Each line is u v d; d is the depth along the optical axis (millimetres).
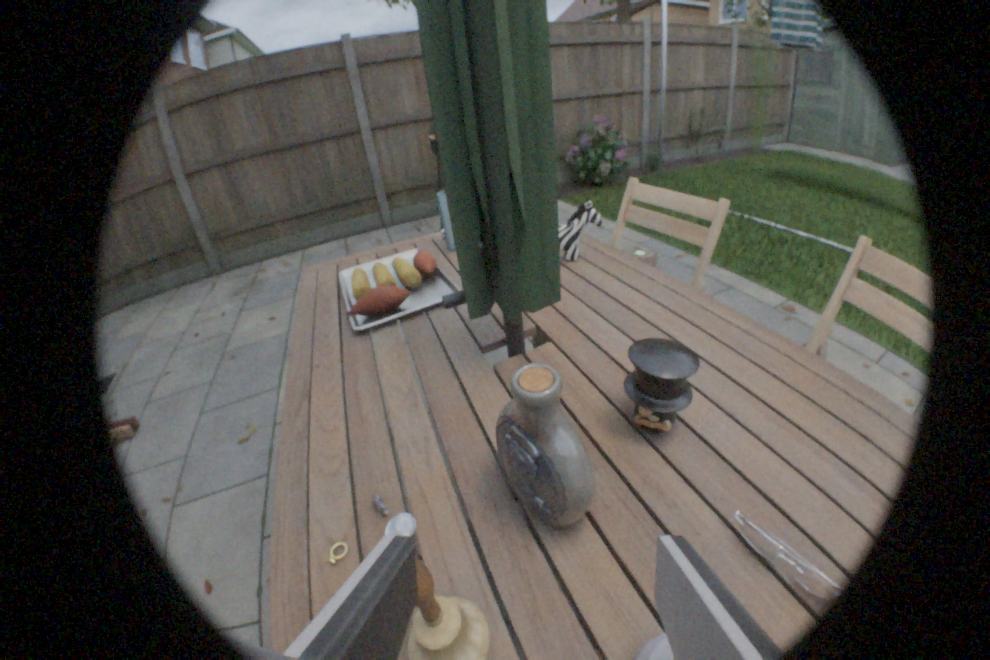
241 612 956
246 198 3452
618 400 578
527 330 773
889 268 760
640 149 5197
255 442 1576
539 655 313
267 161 3404
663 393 470
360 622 67
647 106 4899
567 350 697
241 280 3314
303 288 1078
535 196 564
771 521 386
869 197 3397
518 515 438
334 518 452
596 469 480
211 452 1536
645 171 5089
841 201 3306
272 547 420
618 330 746
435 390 643
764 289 2200
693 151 5621
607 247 1085
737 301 2123
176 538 1159
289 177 3555
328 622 63
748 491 422
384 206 4021
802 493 405
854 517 364
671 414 504
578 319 781
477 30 435
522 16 449
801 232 2813
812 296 2075
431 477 495
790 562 319
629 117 4927
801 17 2455
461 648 300
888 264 762
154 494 1326
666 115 5163
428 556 405
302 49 3143
